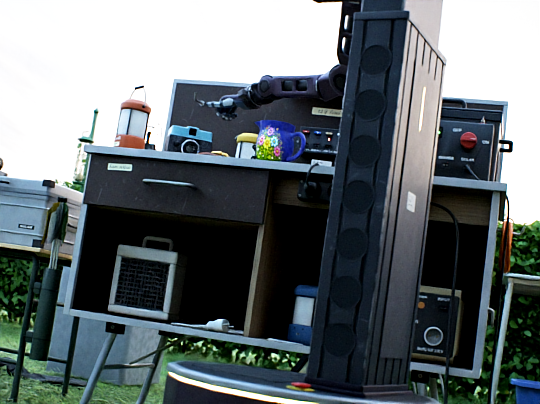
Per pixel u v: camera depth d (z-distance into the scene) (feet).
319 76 6.955
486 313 6.219
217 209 6.937
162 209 7.071
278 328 7.633
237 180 6.933
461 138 6.926
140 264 7.526
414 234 5.169
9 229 7.961
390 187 4.742
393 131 4.748
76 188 17.643
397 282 4.940
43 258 8.871
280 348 6.608
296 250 7.988
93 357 10.524
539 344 14.799
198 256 8.522
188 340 16.748
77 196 8.408
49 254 7.867
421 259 5.357
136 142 7.455
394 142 4.755
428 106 5.262
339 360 4.637
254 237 7.930
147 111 7.545
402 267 5.004
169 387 4.942
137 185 7.173
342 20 6.413
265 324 7.187
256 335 6.950
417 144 5.109
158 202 7.092
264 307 7.100
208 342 16.539
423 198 5.310
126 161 7.241
